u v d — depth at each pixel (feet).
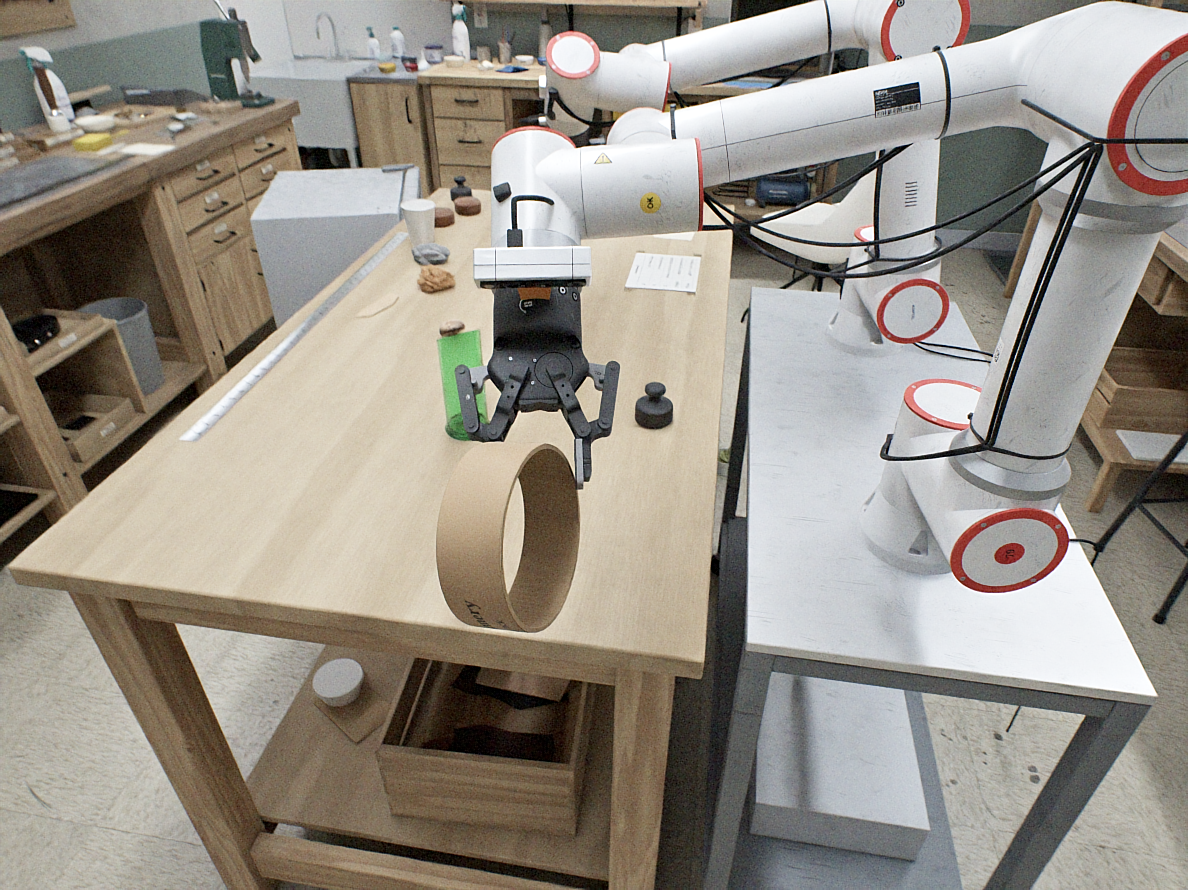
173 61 11.444
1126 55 1.835
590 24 13.377
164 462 3.676
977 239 14.280
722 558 6.469
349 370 4.423
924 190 3.873
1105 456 7.806
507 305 2.066
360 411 4.064
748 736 3.244
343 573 3.073
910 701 5.257
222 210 9.499
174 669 3.685
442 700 5.274
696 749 5.750
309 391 4.227
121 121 9.170
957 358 4.813
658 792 3.397
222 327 9.729
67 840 5.150
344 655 5.621
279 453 3.745
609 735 5.094
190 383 9.283
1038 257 2.206
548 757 4.882
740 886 4.249
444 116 12.768
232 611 3.008
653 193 2.138
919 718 5.146
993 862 5.083
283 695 6.113
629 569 3.105
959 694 2.904
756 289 5.668
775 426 4.158
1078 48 2.011
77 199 7.221
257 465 3.663
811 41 3.936
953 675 2.846
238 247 9.889
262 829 4.648
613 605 2.943
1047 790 3.237
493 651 3.120
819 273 2.396
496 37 13.739
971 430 2.578
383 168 8.280
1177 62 1.757
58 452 7.432
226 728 5.863
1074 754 3.050
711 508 3.427
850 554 3.333
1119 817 5.344
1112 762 2.965
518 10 13.439
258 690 6.150
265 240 7.117
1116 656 2.886
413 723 4.847
